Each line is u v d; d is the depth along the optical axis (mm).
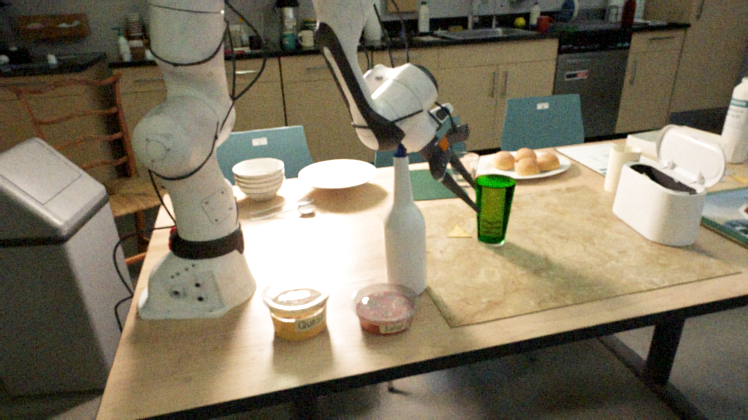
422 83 928
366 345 845
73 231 1585
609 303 926
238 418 1668
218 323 915
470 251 1115
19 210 1490
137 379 792
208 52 783
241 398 748
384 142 919
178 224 907
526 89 3692
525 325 877
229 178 1881
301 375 786
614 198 1351
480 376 1802
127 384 783
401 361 806
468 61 3496
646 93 3961
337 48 833
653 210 1109
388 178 1550
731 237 1122
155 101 3123
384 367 795
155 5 753
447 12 3929
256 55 3134
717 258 1051
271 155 1909
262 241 1201
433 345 838
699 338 1944
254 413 1685
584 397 1696
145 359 834
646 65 3858
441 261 1081
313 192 1469
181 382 782
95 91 3166
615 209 1250
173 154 761
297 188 1503
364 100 883
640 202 1151
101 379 1775
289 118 3366
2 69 2853
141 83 3063
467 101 3617
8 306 1626
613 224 1208
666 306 912
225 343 863
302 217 1315
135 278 2502
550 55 3629
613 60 3763
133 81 3048
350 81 863
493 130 3764
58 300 1628
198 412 738
